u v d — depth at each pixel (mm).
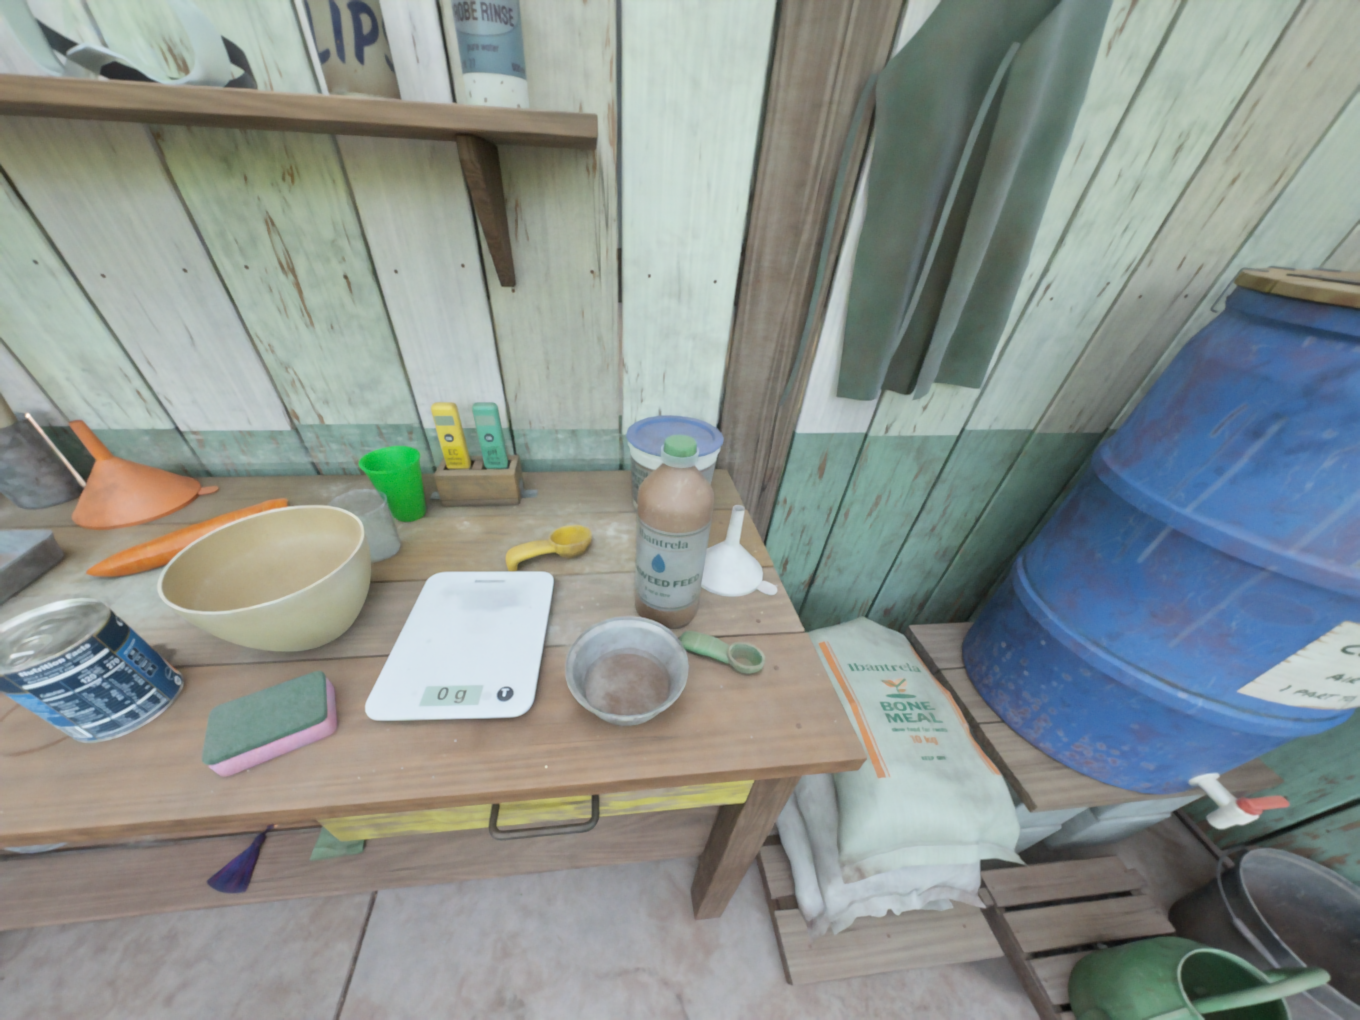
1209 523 601
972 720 954
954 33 533
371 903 988
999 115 534
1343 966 883
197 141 553
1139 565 682
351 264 648
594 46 537
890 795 714
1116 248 739
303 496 775
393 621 566
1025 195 626
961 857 691
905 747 768
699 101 576
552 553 682
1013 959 940
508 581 604
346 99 419
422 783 415
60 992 861
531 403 804
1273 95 632
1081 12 509
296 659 517
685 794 531
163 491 722
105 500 682
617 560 675
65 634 398
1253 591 590
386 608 582
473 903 991
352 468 848
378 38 448
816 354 803
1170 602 659
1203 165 679
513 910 985
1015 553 1203
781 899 947
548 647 543
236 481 804
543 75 548
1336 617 555
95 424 751
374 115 427
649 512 467
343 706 472
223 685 486
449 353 737
